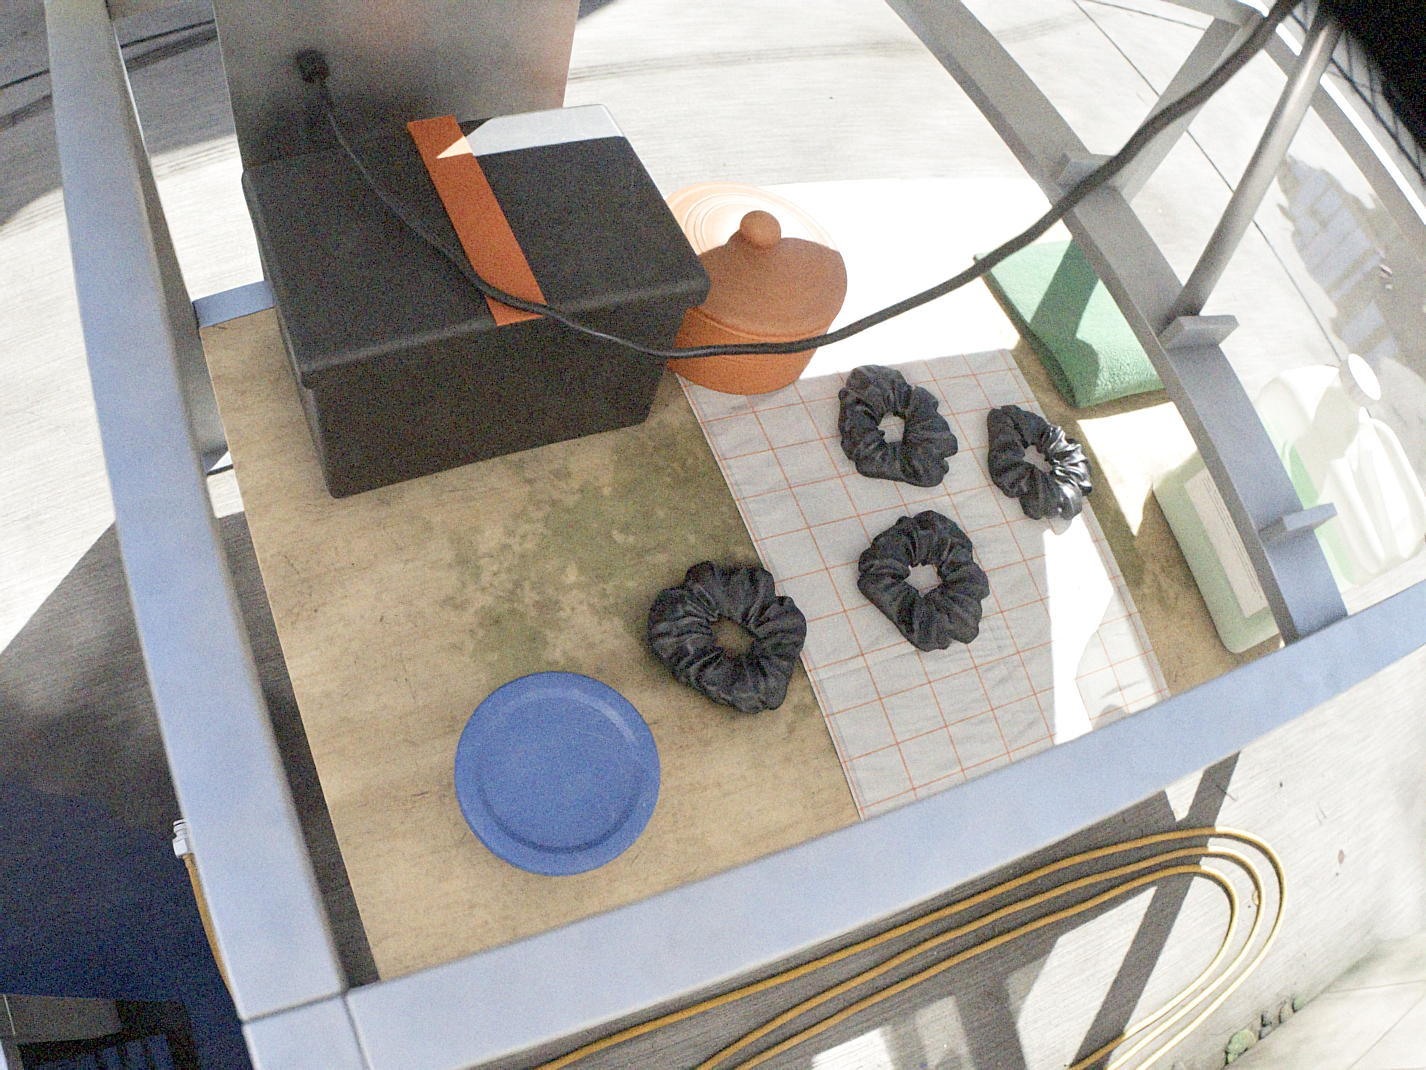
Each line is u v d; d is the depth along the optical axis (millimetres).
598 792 660
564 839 653
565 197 632
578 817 656
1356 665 383
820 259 738
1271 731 372
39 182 1119
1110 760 365
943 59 496
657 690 767
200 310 829
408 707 758
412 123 641
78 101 423
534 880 734
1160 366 447
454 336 608
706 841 744
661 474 806
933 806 358
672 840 744
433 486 797
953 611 765
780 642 756
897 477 800
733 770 756
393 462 755
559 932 344
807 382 832
